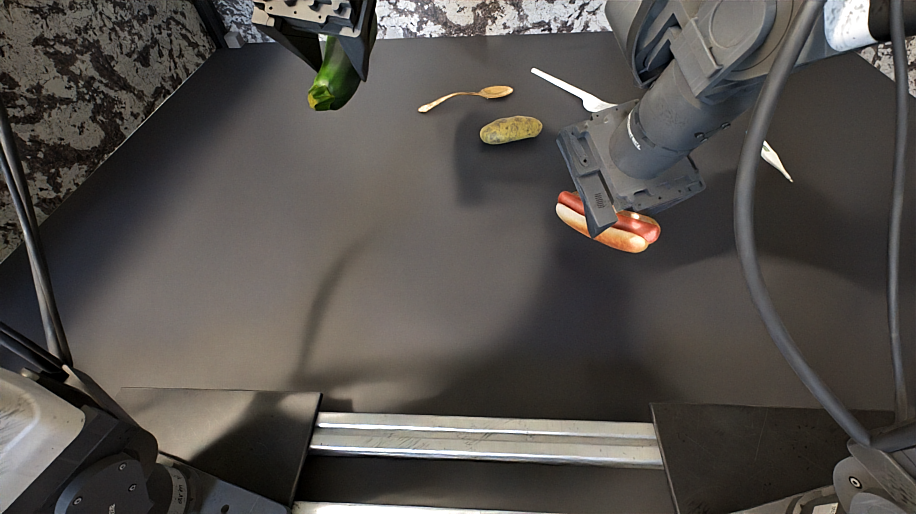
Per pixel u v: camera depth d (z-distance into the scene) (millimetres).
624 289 449
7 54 532
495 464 342
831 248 472
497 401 376
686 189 359
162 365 418
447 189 574
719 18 195
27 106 554
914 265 451
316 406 346
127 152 675
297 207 565
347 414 346
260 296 469
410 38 917
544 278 465
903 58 141
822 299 429
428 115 703
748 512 275
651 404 333
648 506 317
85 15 633
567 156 367
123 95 697
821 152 584
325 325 439
